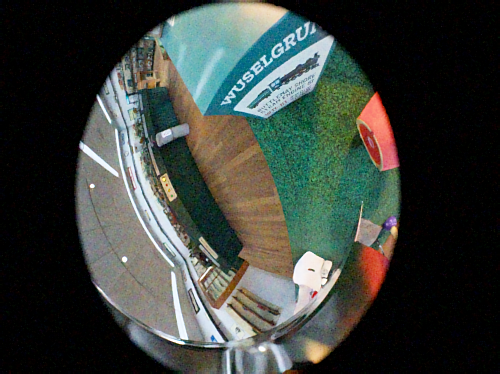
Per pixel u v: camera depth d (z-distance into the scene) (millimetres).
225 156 1032
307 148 119
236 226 1755
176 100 972
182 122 1204
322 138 89
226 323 1115
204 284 2722
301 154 133
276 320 820
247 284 2173
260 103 73
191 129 1153
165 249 4102
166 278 2035
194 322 1085
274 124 138
